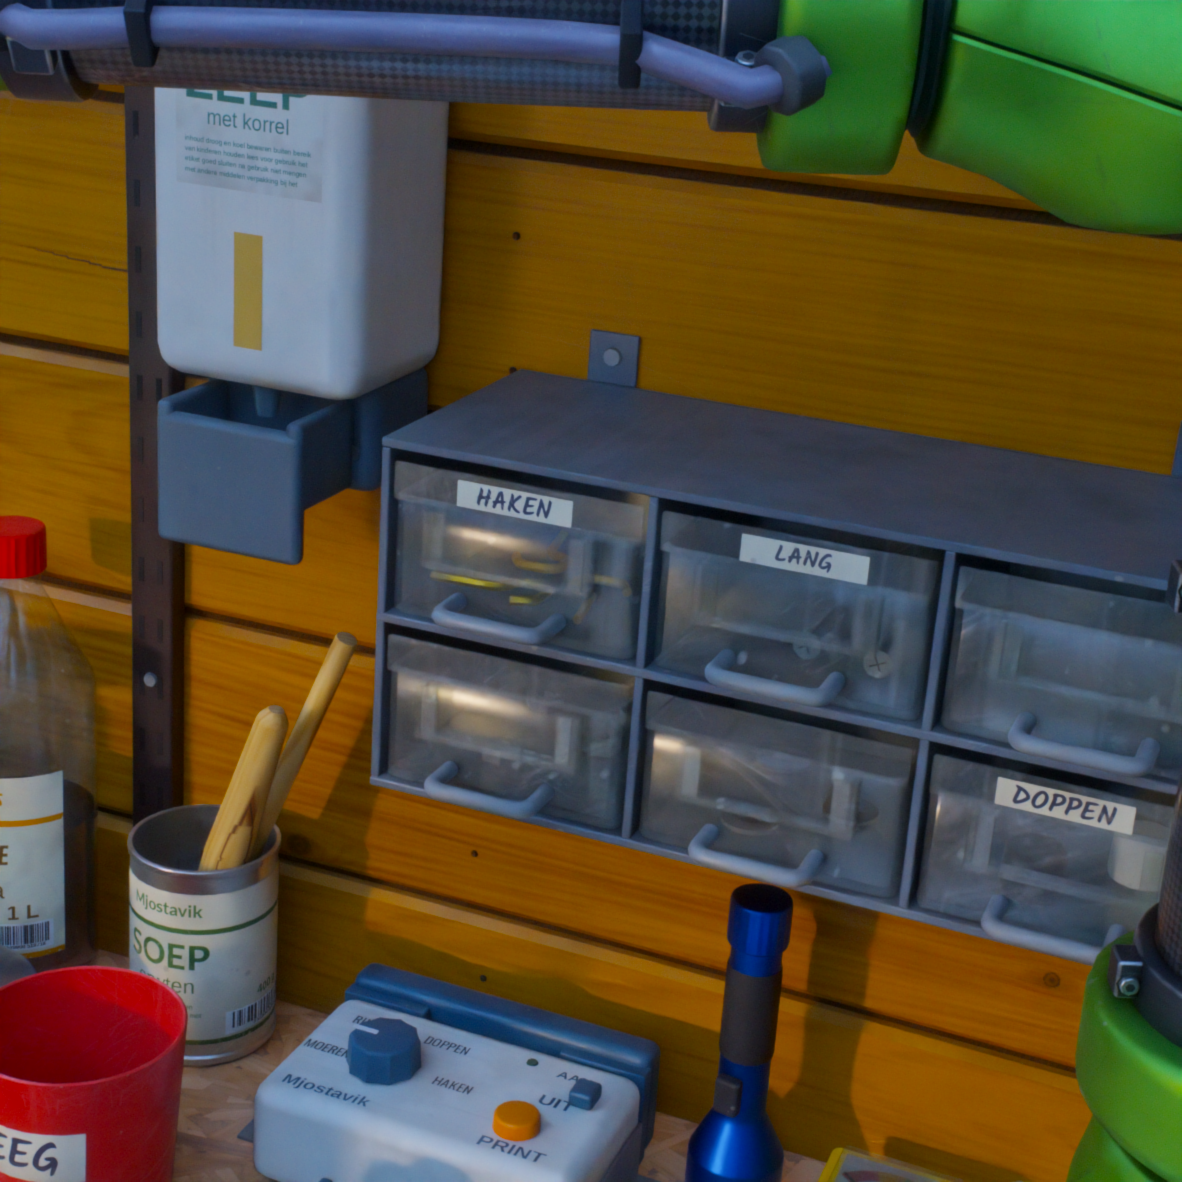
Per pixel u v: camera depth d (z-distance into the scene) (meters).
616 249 0.914
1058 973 0.936
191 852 1.072
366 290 0.872
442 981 1.022
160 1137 0.914
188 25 0.359
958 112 0.368
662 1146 1.000
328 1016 1.087
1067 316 0.847
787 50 0.351
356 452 0.924
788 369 0.900
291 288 0.873
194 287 0.892
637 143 0.895
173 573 1.047
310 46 0.361
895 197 0.868
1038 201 0.386
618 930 1.020
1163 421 0.845
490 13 0.364
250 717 1.068
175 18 0.359
